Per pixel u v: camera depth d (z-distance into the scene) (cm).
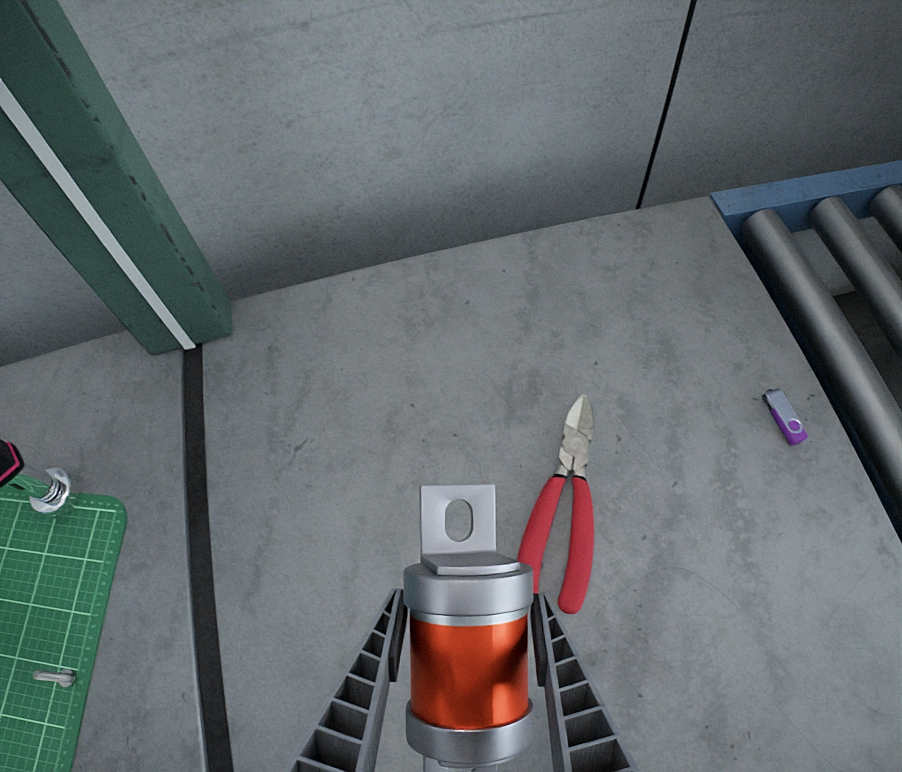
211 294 58.0
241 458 56.0
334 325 62.6
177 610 49.4
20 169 39.5
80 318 83.3
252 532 52.4
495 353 59.4
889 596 44.6
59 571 51.4
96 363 63.0
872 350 124.4
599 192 86.7
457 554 18.7
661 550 48.8
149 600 49.9
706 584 47.0
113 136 40.5
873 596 44.8
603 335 59.4
